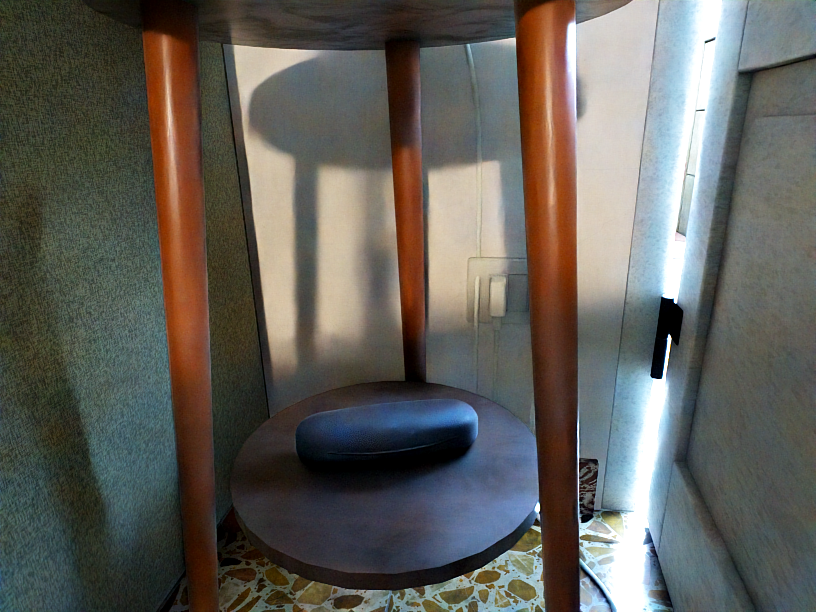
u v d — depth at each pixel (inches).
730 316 17.18
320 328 26.27
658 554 23.29
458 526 14.53
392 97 18.68
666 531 22.27
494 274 23.52
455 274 24.18
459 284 24.30
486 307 24.11
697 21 19.52
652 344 23.76
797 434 12.81
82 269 14.43
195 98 12.60
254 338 25.04
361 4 12.80
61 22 13.51
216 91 21.04
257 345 25.39
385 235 24.14
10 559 12.50
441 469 16.98
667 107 20.60
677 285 63.53
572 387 12.65
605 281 23.12
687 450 21.51
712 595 17.00
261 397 26.00
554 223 11.48
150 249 17.27
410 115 18.80
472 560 13.61
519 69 11.14
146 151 16.93
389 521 14.79
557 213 11.43
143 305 17.00
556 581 14.18
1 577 12.28
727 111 17.63
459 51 21.14
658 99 20.56
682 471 21.10
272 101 23.04
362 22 14.93
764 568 14.14
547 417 12.89
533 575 23.13
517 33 10.97
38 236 13.01
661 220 21.99
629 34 19.95
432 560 13.41
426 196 23.24
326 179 23.76
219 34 16.10
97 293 15.01
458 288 24.37
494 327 23.44
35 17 12.75
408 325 22.41
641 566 23.44
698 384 20.58
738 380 16.34
